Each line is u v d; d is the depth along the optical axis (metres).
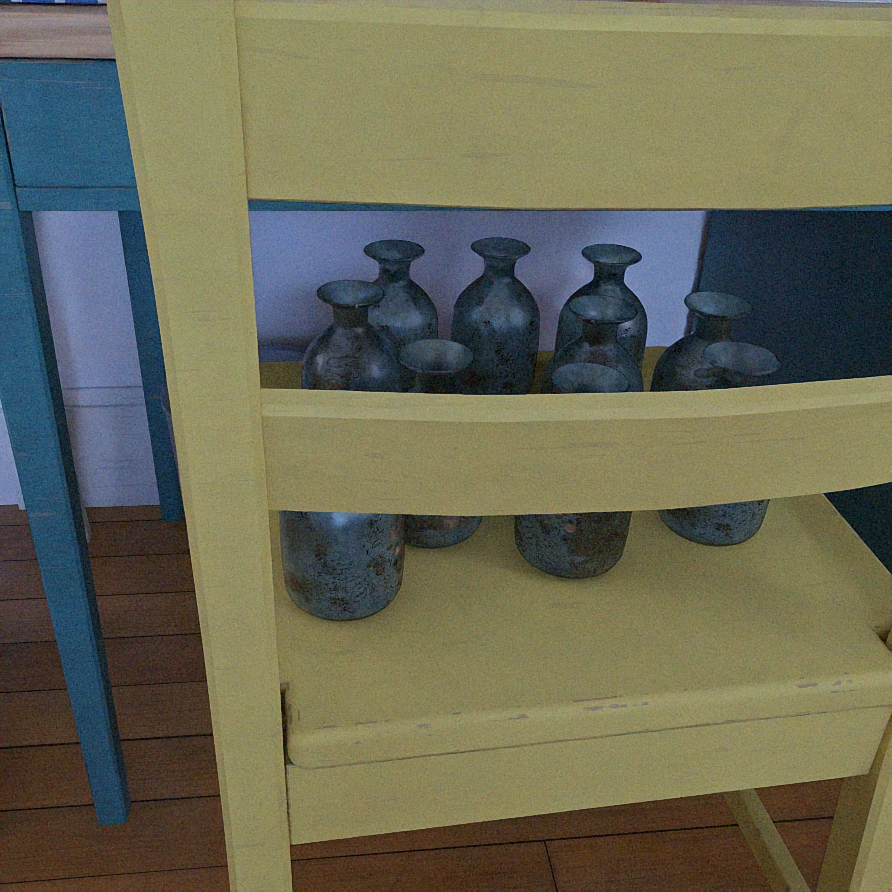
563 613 0.557
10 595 1.254
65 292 1.276
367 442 0.374
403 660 0.519
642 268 1.356
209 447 0.362
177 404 0.349
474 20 0.267
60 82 0.608
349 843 0.956
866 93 0.294
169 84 0.267
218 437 0.360
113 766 0.924
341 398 0.366
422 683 0.505
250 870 0.508
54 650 1.171
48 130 0.622
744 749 0.544
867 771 0.574
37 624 1.209
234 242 0.309
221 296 0.323
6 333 0.690
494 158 0.298
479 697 0.498
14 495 1.421
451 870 0.935
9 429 0.730
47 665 1.149
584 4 0.272
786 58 0.281
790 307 1.094
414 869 0.934
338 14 0.266
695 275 1.371
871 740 0.560
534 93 0.282
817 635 0.549
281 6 0.266
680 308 1.395
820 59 0.283
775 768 0.558
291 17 0.266
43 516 0.772
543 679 0.511
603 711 0.499
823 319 1.024
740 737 0.538
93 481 1.406
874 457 0.422
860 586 0.589
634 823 0.988
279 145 0.295
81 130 0.624
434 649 0.528
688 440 0.384
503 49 0.272
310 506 0.405
